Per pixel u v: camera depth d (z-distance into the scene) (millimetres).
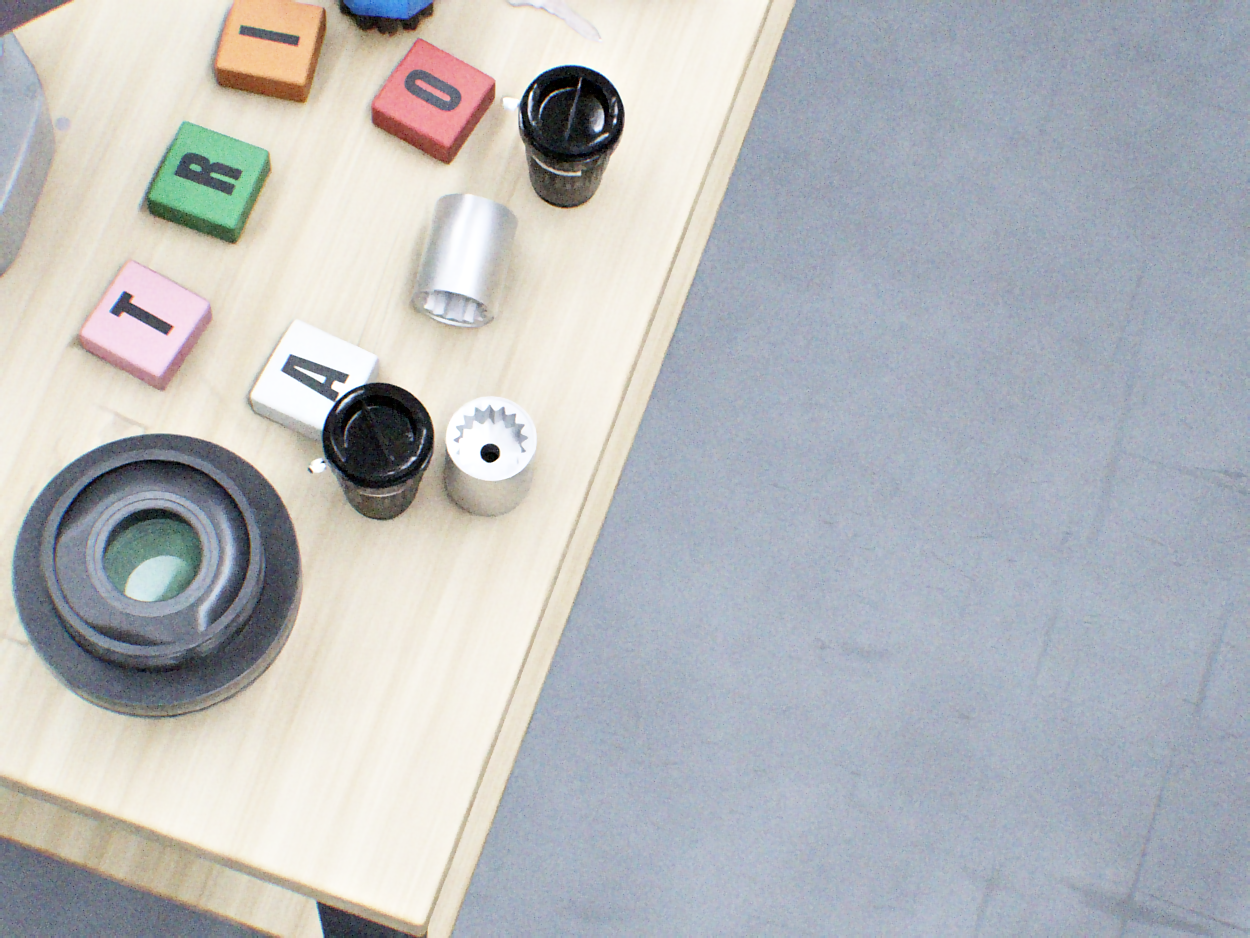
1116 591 1981
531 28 1201
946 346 2037
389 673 1097
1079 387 2034
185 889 1639
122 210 1157
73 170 1162
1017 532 1991
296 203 1164
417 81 1168
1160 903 1905
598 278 1163
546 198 1166
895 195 2077
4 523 1106
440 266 1122
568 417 1140
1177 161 2105
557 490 1129
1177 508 2007
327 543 1114
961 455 2008
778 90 2100
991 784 1925
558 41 1200
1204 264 2076
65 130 1168
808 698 1937
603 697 1926
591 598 1950
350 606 1105
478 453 1102
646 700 1928
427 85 1168
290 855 1069
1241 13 2154
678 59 1201
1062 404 2028
